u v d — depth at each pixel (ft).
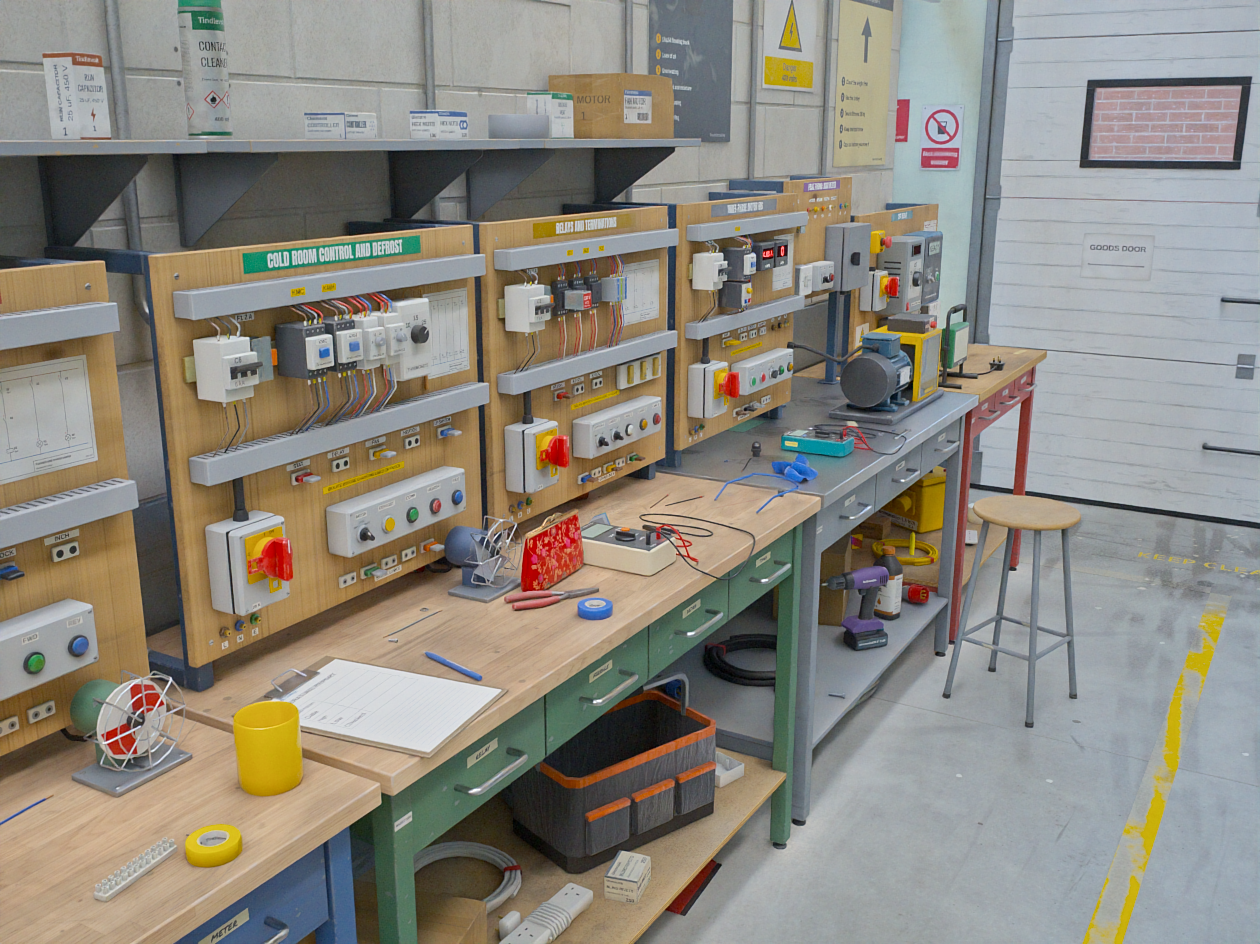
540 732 6.535
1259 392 17.835
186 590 5.875
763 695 11.215
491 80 8.756
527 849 8.791
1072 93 18.190
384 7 7.729
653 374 9.432
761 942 8.900
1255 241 17.424
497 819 9.177
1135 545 17.546
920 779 11.158
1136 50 17.637
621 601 7.284
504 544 7.524
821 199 12.526
